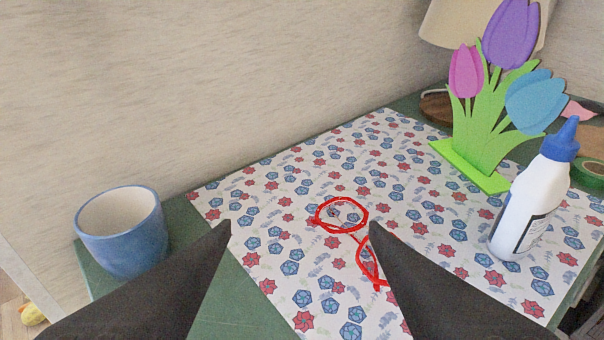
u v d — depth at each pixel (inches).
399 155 22.13
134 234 12.70
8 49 11.79
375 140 23.71
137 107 15.58
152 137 16.73
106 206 14.61
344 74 23.79
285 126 22.40
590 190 19.26
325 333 12.46
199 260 4.80
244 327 12.76
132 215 15.56
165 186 18.53
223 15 16.19
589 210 17.77
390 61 26.60
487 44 18.04
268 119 21.14
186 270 4.42
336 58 22.53
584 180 19.48
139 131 16.16
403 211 17.78
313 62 21.36
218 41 16.63
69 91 13.55
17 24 11.64
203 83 17.15
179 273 4.32
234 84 18.36
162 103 16.25
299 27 19.40
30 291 16.35
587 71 44.71
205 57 16.58
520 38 16.12
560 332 46.00
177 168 18.50
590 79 44.79
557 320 12.94
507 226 14.14
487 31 17.89
